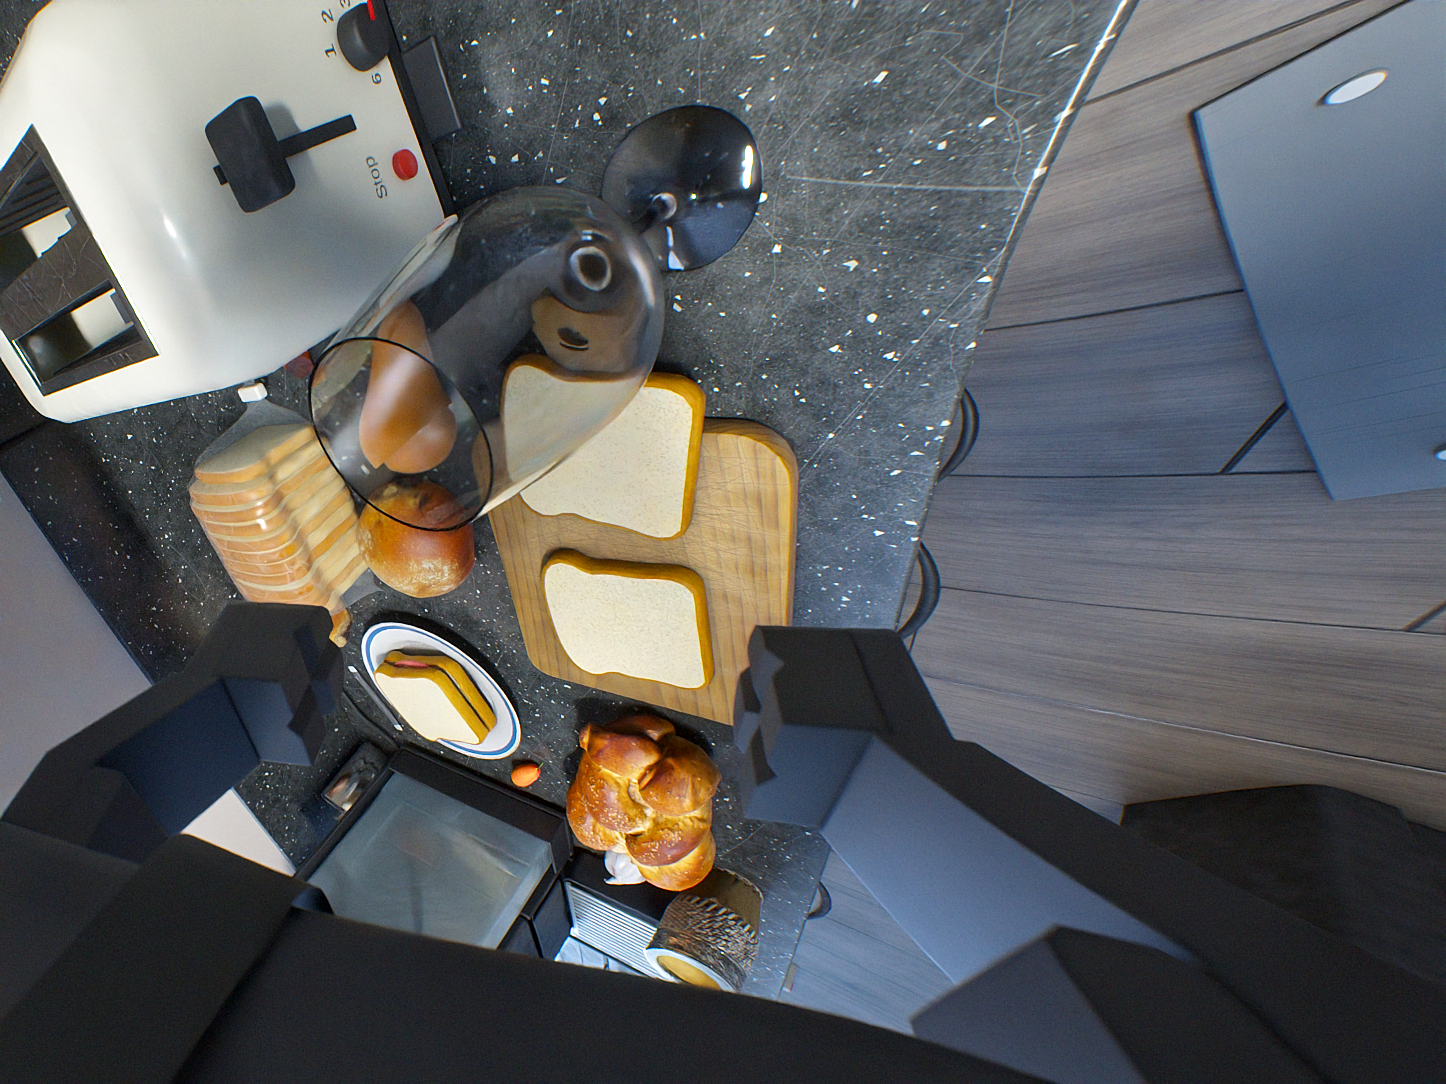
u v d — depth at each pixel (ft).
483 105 0.930
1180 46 2.098
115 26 0.633
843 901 5.795
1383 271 2.158
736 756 1.510
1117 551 2.883
